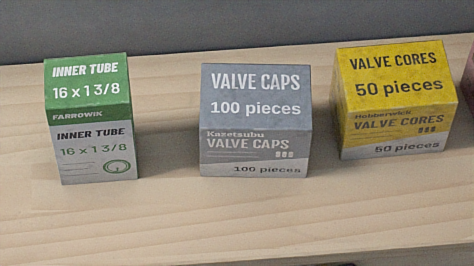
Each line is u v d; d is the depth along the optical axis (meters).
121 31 0.994
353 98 0.898
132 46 1.013
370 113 0.896
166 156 0.960
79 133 0.884
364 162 0.951
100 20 0.980
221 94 0.904
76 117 0.866
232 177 0.946
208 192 0.939
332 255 0.910
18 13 0.965
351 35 1.021
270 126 0.886
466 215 0.920
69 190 0.944
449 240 0.908
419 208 0.925
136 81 1.004
